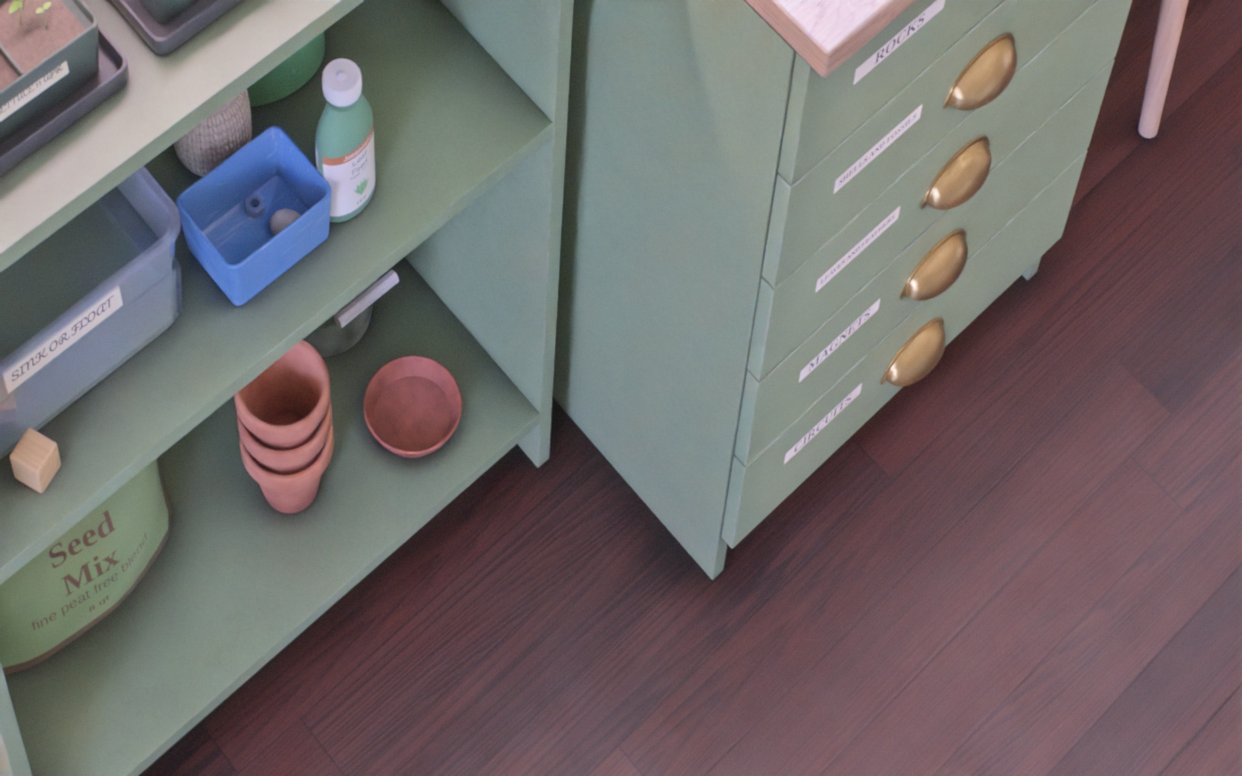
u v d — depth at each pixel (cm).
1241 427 282.3
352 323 264.0
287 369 250.5
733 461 250.7
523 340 260.2
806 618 266.9
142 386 213.4
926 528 273.3
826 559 270.6
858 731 260.6
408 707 258.9
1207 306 290.4
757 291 229.5
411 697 259.5
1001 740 261.1
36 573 238.2
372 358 268.2
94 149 184.1
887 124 224.1
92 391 212.9
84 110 185.0
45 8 182.1
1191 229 295.9
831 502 274.2
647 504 272.3
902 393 281.9
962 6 221.1
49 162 183.3
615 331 257.5
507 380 267.8
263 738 256.2
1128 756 261.0
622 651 263.6
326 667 260.6
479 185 226.6
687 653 263.9
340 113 213.6
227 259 220.1
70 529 238.2
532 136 229.3
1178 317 289.4
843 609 267.7
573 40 234.0
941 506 274.8
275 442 246.3
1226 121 304.4
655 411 259.2
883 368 263.6
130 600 252.0
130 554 246.3
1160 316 289.3
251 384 248.6
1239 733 263.1
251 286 216.8
